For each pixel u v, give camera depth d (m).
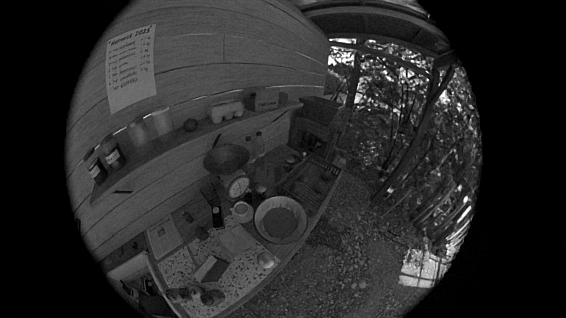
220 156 0.612
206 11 0.226
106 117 0.139
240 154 0.623
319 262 0.943
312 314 0.440
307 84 1.088
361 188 1.791
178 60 0.292
